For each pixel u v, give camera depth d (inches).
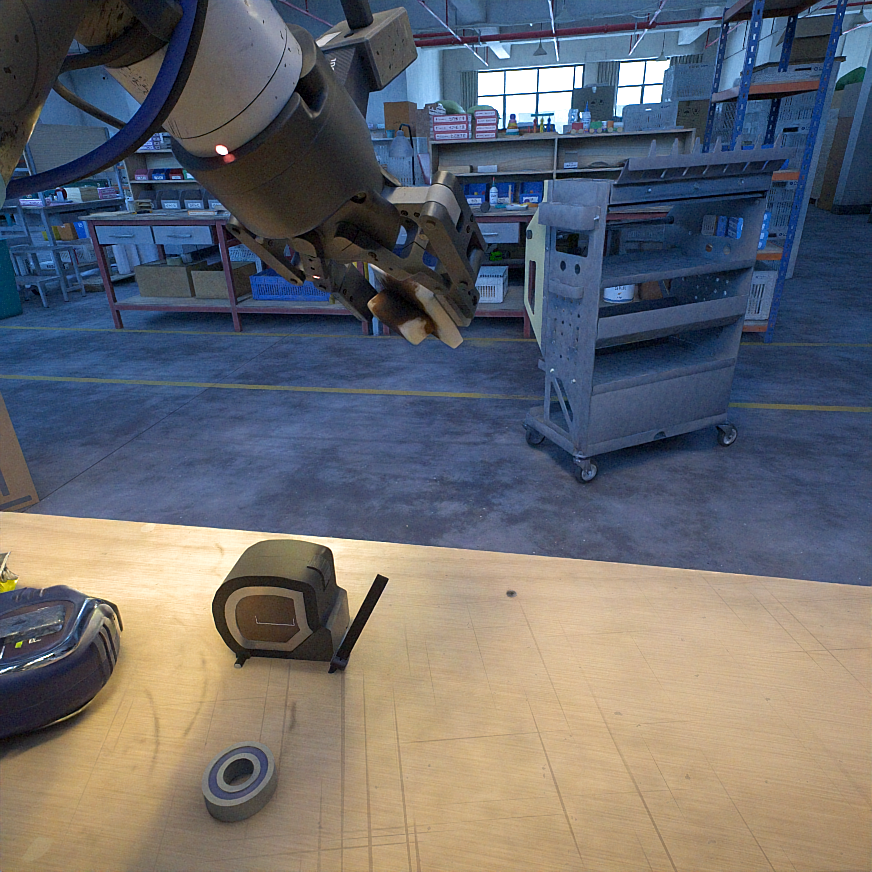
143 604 17.80
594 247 77.20
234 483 94.18
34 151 218.90
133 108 408.27
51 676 13.45
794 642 15.65
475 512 84.27
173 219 163.61
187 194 183.88
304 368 143.55
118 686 15.10
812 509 82.37
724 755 12.88
